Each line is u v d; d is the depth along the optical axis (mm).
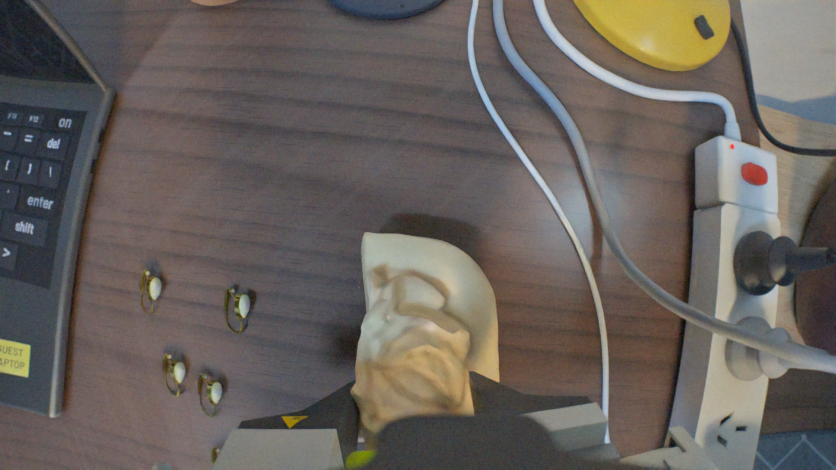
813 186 524
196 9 248
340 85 248
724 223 220
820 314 425
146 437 223
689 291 245
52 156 221
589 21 258
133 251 233
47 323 213
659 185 253
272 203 240
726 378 213
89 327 227
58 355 213
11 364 209
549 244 246
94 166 230
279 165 242
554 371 240
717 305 216
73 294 228
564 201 249
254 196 240
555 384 239
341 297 237
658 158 255
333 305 237
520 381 238
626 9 244
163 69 243
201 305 233
